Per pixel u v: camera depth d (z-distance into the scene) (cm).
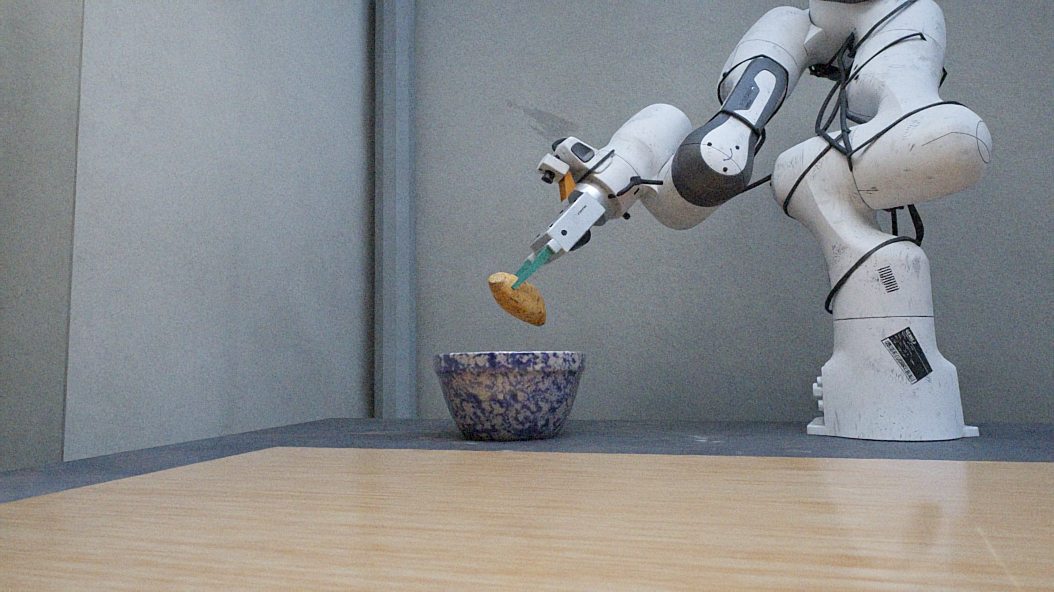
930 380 78.9
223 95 106.5
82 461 73.5
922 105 80.3
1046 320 119.7
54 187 78.8
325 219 133.2
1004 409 120.2
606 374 139.4
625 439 83.8
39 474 65.2
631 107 143.0
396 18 148.2
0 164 72.9
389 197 144.4
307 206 127.5
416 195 154.5
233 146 108.3
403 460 69.3
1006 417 120.0
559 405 84.9
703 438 83.4
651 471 60.0
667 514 43.7
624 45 144.6
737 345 133.1
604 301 140.9
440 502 48.6
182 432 95.3
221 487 56.1
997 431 84.9
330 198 135.3
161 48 94.7
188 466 68.0
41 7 78.2
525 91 149.7
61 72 80.3
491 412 82.7
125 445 86.1
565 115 146.7
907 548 35.2
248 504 49.2
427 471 62.2
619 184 92.7
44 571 34.0
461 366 82.8
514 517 43.7
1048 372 118.9
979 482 52.3
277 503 49.4
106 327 84.2
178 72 97.6
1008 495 47.4
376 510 46.4
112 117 86.4
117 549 37.8
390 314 142.0
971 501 45.8
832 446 74.2
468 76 153.7
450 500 49.3
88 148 82.8
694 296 136.1
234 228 107.6
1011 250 122.1
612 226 141.8
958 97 126.6
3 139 73.3
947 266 124.6
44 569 34.4
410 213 146.1
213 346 102.0
